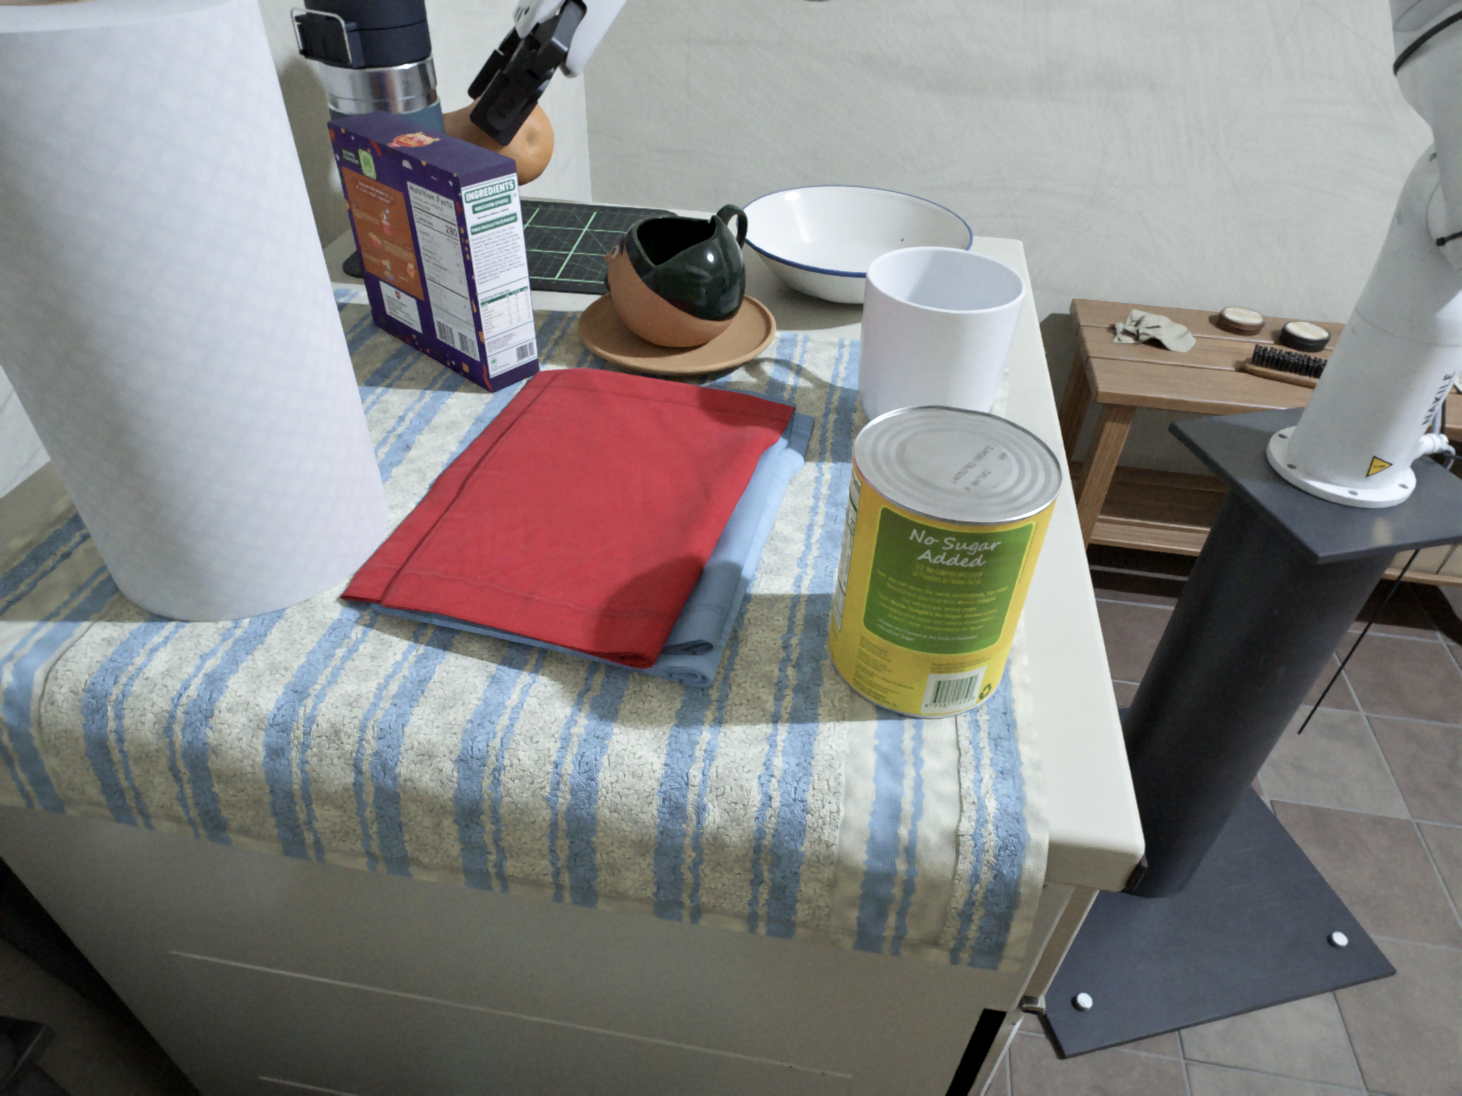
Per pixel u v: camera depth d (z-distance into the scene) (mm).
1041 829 342
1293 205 1527
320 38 582
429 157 501
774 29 1487
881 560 341
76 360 327
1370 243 1545
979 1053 463
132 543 382
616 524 445
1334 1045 1115
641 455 490
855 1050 483
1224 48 1406
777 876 358
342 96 603
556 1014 514
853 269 720
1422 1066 1100
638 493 464
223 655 393
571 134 1553
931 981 427
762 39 1498
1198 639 1002
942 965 416
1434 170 715
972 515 318
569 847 367
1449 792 1406
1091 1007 1129
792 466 499
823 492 497
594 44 642
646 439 502
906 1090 504
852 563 359
